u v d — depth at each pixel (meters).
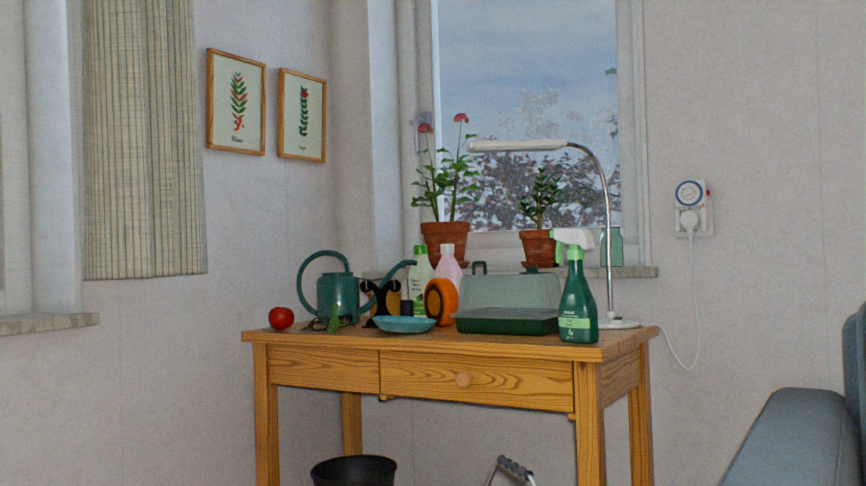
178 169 1.580
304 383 1.666
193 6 1.735
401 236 2.214
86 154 1.401
